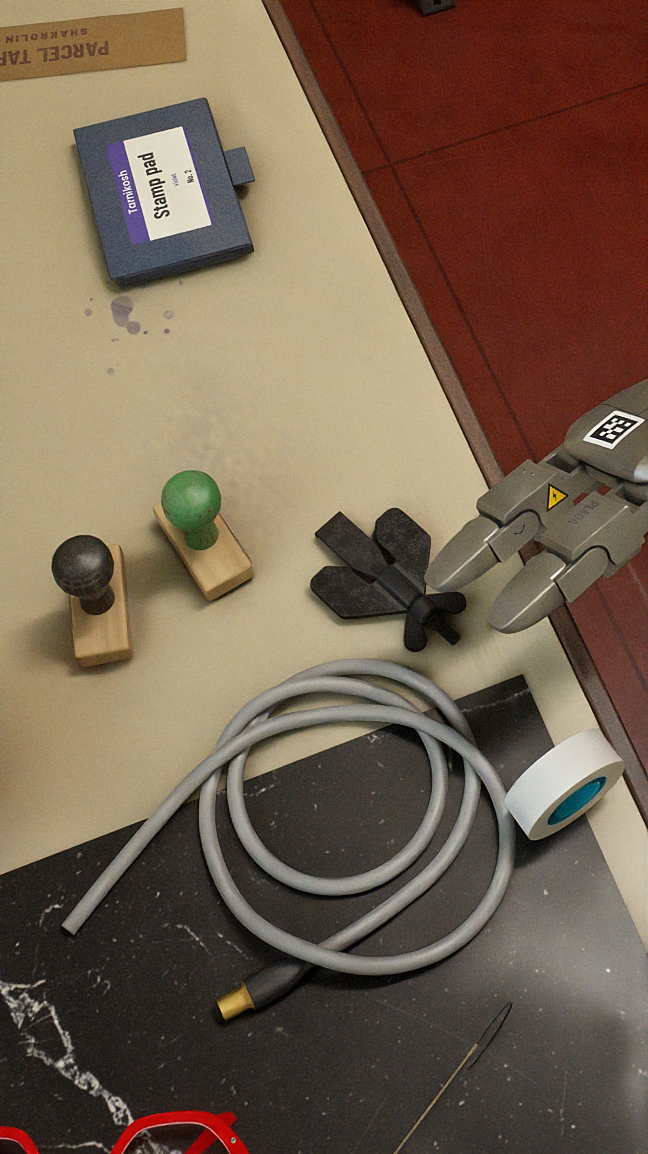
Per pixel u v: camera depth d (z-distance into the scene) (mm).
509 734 841
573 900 795
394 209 2066
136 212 1014
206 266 1009
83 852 812
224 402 955
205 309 992
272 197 1038
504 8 2254
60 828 820
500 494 819
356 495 920
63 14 1130
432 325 983
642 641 1740
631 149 2112
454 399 954
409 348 973
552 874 802
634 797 824
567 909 792
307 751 839
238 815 813
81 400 958
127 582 893
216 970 780
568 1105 745
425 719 829
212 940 788
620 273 2004
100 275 1007
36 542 908
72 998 774
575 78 2181
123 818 822
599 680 858
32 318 991
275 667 865
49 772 836
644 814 819
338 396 956
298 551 902
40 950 787
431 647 869
